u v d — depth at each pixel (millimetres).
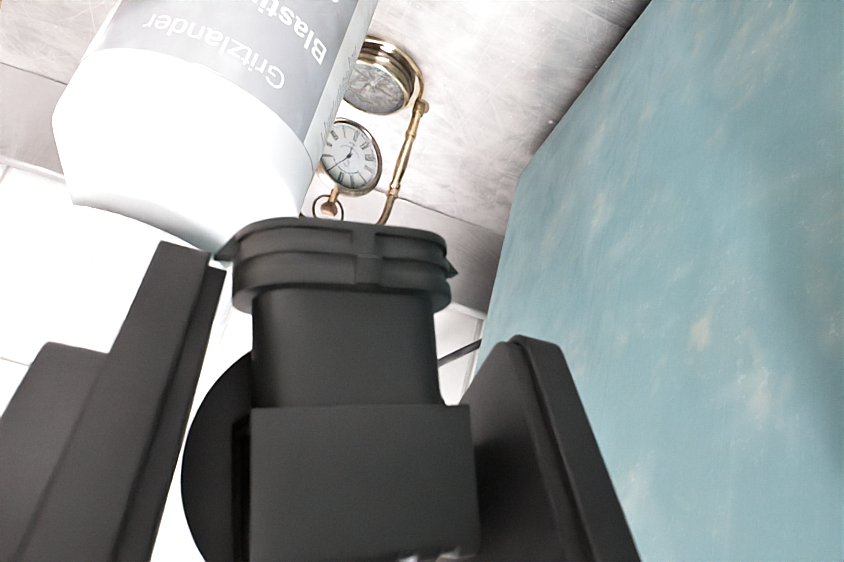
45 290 459
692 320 171
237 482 63
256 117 208
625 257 225
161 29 201
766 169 159
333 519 55
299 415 56
